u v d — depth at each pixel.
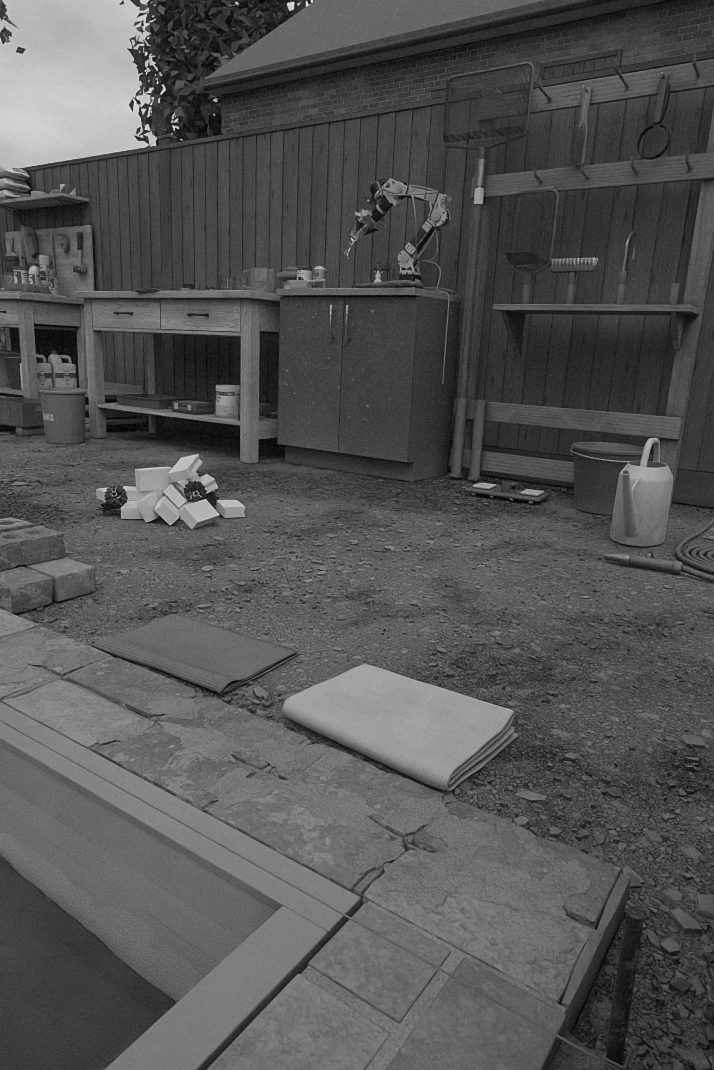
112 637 1.457
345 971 0.662
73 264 5.227
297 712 1.174
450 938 0.705
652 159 2.853
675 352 2.978
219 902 0.799
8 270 5.607
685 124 2.956
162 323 3.959
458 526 2.633
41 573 1.703
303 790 0.926
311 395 3.637
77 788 0.922
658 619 1.769
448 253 3.637
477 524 2.676
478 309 3.442
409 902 0.746
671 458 3.061
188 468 2.594
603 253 3.221
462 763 1.041
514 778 1.073
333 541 2.347
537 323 3.449
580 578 2.068
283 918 0.718
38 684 1.180
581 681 1.405
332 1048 0.590
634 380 3.245
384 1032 0.606
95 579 1.862
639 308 2.849
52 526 2.367
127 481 3.167
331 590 1.869
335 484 3.342
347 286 4.008
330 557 2.153
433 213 3.266
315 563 2.097
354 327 3.419
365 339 3.397
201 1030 0.598
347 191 3.900
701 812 1.011
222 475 3.416
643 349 3.205
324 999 0.634
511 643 1.573
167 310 3.918
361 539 2.379
